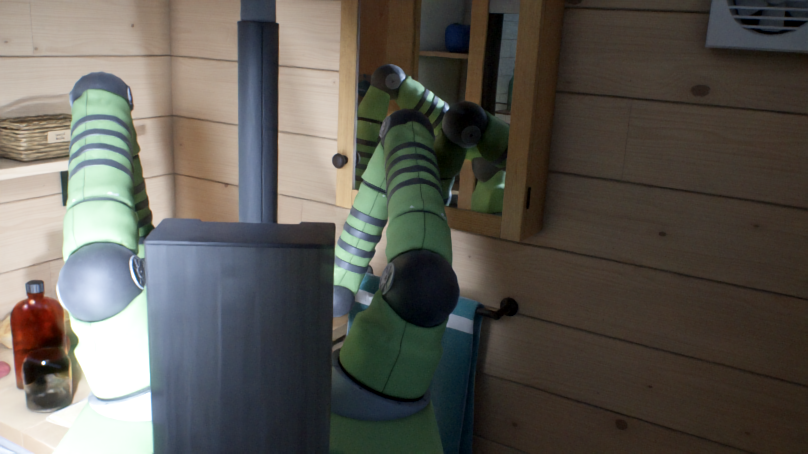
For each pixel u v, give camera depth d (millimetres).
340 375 1117
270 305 842
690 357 1495
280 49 1864
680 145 1423
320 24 1789
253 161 957
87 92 1274
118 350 1050
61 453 979
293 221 1952
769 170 1353
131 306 1069
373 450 1026
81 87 1285
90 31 1834
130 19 1928
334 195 1867
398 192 1243
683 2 1371
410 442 1050
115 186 1148
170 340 841
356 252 1482
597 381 1604
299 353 860
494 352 1720
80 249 1076
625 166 1484
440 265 1114
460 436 1705
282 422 881
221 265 824
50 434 1300
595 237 1544
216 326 842
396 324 1100
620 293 1540
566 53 1500
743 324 1428
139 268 1095
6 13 1647
